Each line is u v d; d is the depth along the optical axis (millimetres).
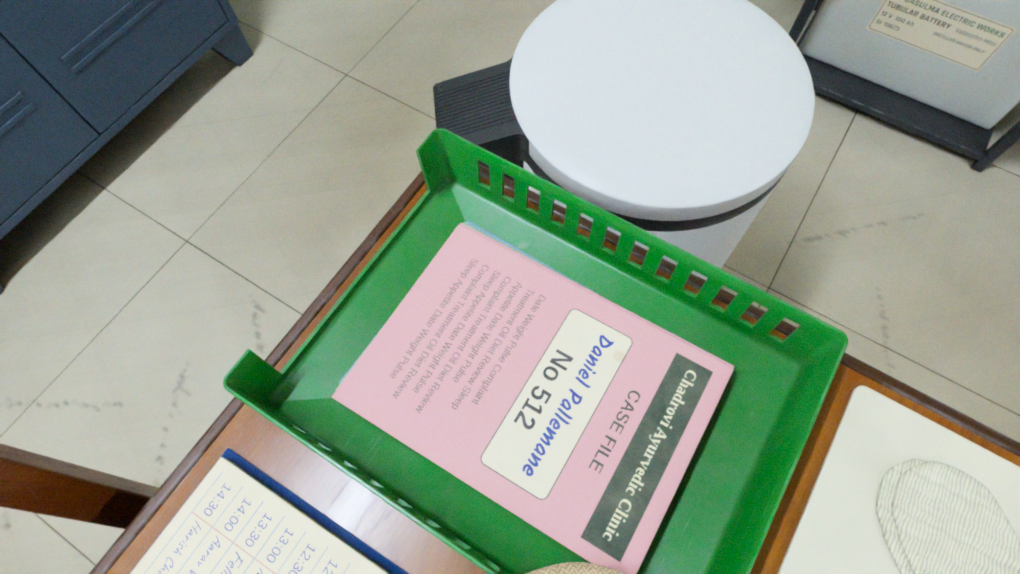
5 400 1244
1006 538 399
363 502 425
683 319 473
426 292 460
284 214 1417
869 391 448
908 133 1488
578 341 442
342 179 1456
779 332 472
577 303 454
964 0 1233
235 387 405
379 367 436
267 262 1366
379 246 509
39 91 1195
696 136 628
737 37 685
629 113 641
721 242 714
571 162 625
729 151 621
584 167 621
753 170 616
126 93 1356
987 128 1419
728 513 414
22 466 382
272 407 447
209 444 444
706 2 710
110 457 1192
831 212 1397
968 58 1318
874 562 401
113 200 1442
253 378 422
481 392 427
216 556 399
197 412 1227
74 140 1306
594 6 710
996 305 1296
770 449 419
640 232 438
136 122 1538
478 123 673
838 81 1493
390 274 493
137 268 1366
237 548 400
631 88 654
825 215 1394
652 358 436
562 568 341
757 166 618
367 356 439
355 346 468
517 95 665
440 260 471
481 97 684
